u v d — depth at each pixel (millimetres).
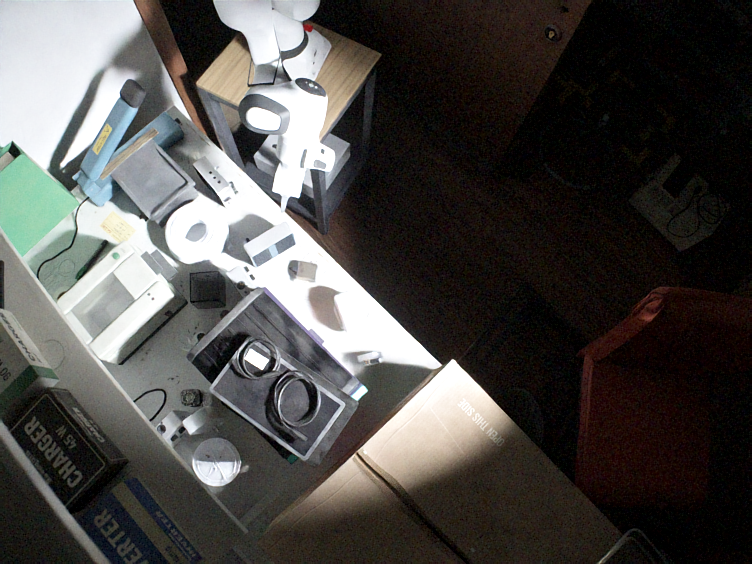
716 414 2024
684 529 1898
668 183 2016
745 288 2068
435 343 2071
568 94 2397
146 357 1300
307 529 996
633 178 2293
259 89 1005
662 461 1498
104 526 621
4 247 774
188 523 682
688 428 1539
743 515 1913
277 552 983
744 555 1293
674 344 1342
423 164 2268
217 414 1184
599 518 1014
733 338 1267
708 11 2071
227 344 1073
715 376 1532
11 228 1242
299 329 1098
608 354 1480
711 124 2260
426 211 2212
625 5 2526
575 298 2136
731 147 2370
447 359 2056
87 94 1314
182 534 665
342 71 1491
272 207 1414
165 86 1535
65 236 1376
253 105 995
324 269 1374
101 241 1375
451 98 2010
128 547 616
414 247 2169
